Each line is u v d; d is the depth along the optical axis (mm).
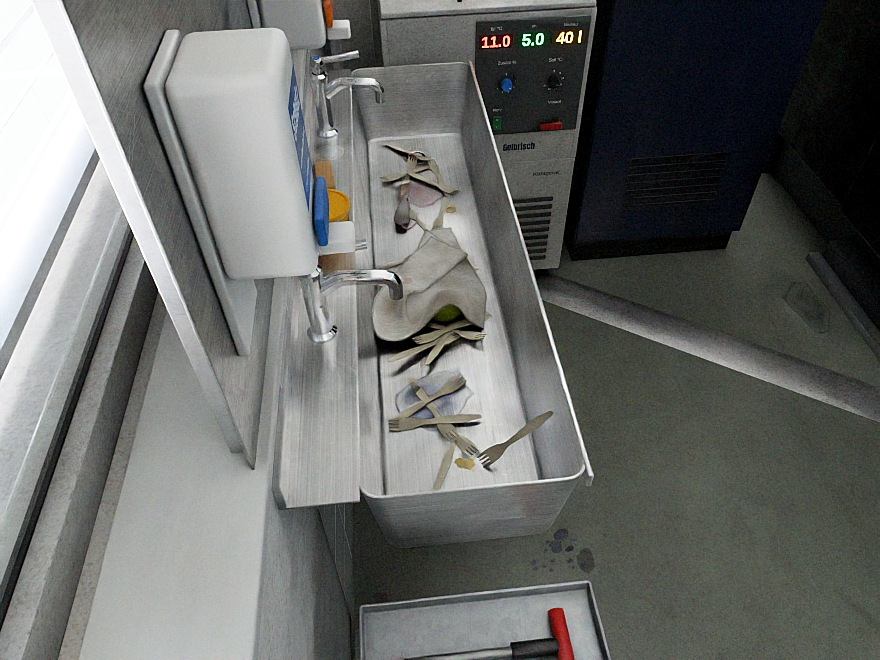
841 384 2032
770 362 2096
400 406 1180
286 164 549
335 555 1316
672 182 2197
